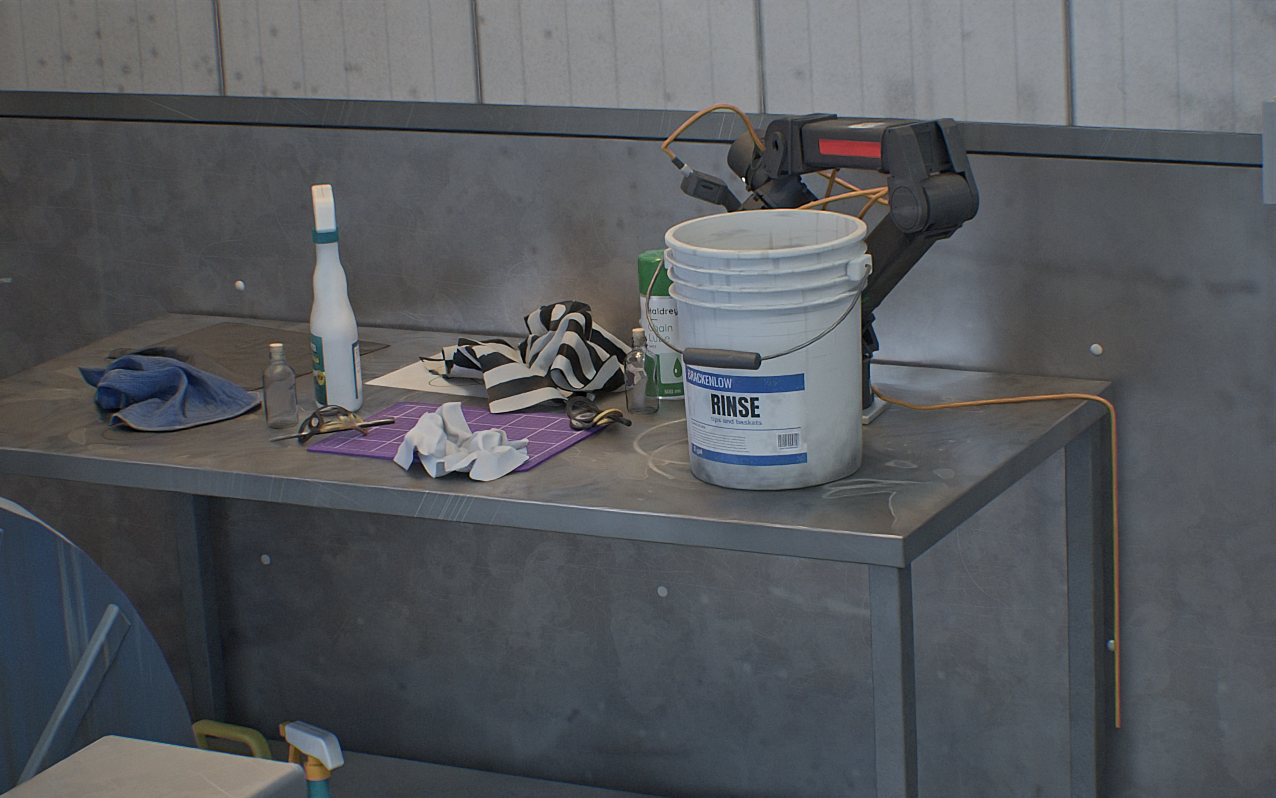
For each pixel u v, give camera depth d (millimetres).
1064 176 3932
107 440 3948
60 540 1759
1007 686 4146
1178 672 4030
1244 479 3924
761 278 3524
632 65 4165
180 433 3961
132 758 1568
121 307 4647
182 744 1875
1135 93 3862
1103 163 3904
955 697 4185
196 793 1520
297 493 3754
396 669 4586
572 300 4296
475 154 4307
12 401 4158
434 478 3713
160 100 4519
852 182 4065
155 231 4584
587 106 4211
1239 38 3784
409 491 3680
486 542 4459
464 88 4289
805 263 3526
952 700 4188
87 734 1792
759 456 3582
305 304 4496
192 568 4633
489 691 4521
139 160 4565
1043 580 4084
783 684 4299
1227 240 3856
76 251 4659
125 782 1537
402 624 4560
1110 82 3873
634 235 4228
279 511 4609
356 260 4438
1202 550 3974
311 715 4678
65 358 4366
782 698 4305
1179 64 3827
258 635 4685
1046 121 3924
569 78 4212
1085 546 3980
